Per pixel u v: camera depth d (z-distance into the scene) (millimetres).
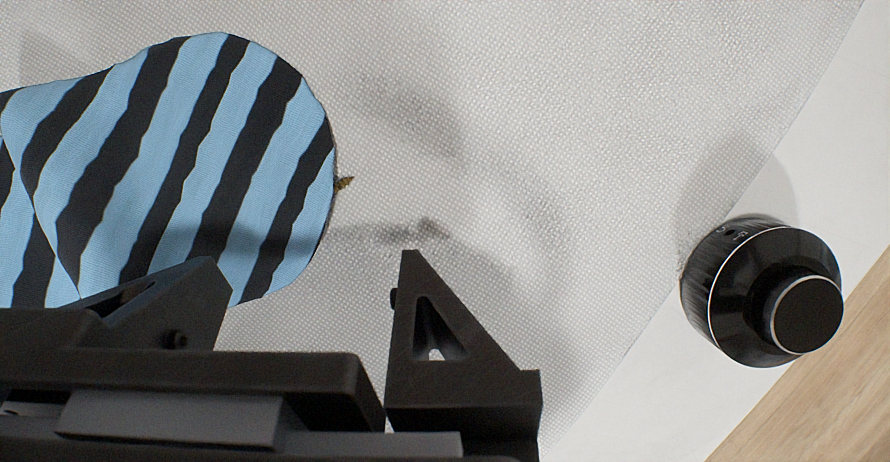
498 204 164
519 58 155
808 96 156
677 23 153
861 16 152
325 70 156
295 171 157
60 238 137
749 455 1205
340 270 168
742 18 152
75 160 142
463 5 153
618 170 161
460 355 110
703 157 160
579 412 176
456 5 153
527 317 170
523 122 159
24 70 156
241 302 169
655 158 160
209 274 129
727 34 153
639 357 174
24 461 64
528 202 163
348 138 160
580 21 153
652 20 153
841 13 151
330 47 155
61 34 153
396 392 97
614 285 168
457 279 168
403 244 166
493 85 157
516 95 157
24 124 136
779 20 152
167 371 75
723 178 161
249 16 153
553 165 161
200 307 124
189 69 153
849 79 156
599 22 153
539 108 158
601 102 157
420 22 154
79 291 138
